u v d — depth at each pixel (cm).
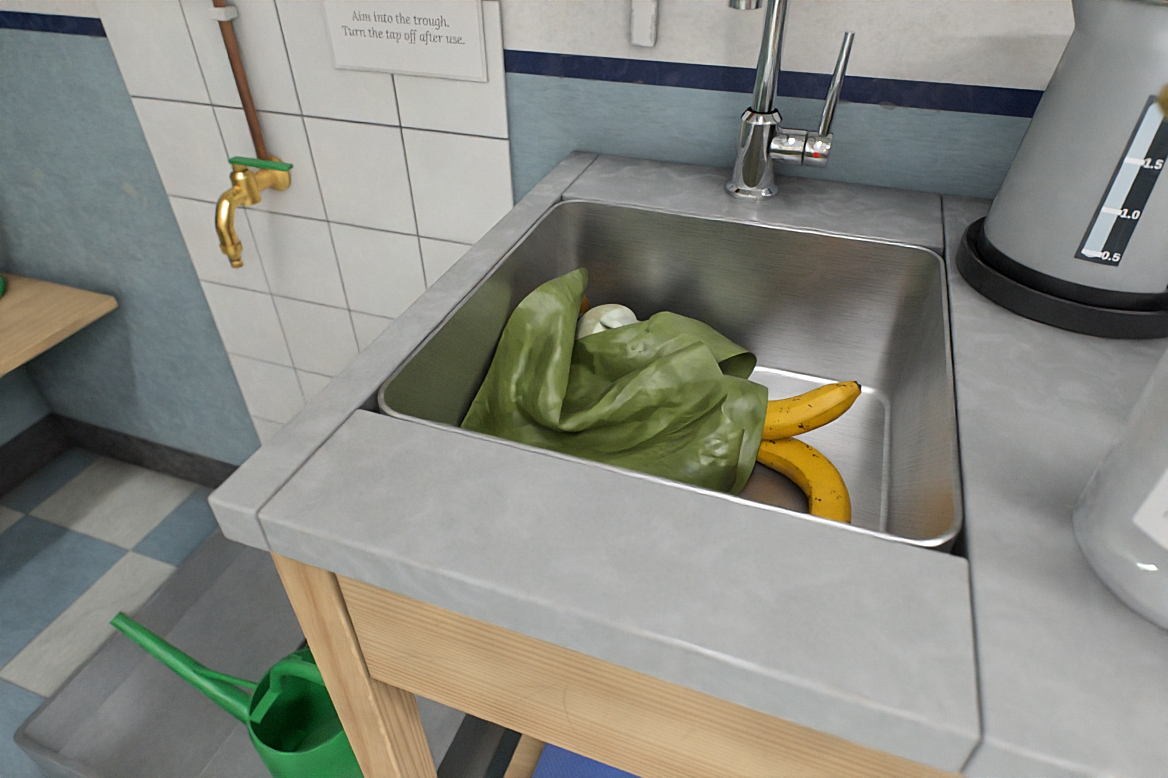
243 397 138.8
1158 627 33.6
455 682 49.1
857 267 67.7
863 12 67.3
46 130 114.8
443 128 88.8
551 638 36.7
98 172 116.3
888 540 38.0
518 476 42.0
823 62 70.8
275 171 100.6
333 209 102.5
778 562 36.9
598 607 34.9
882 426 70.2
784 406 62.5
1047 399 47.1
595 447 66.3
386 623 47.6
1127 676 31.7
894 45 67.9
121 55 99.7
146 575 145.3
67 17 100.2
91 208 122.0
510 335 67.2
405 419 46.6
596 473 42.2
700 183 76.6
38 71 108.0
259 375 131.6
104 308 129.5
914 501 51.3
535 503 40.3
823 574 36.3
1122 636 33.3
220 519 41.8
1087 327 52.5
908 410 62.1
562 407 70.6
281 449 44.2
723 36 72.6
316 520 39.5
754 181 72.1
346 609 48.5
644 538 38.2
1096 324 52.2
